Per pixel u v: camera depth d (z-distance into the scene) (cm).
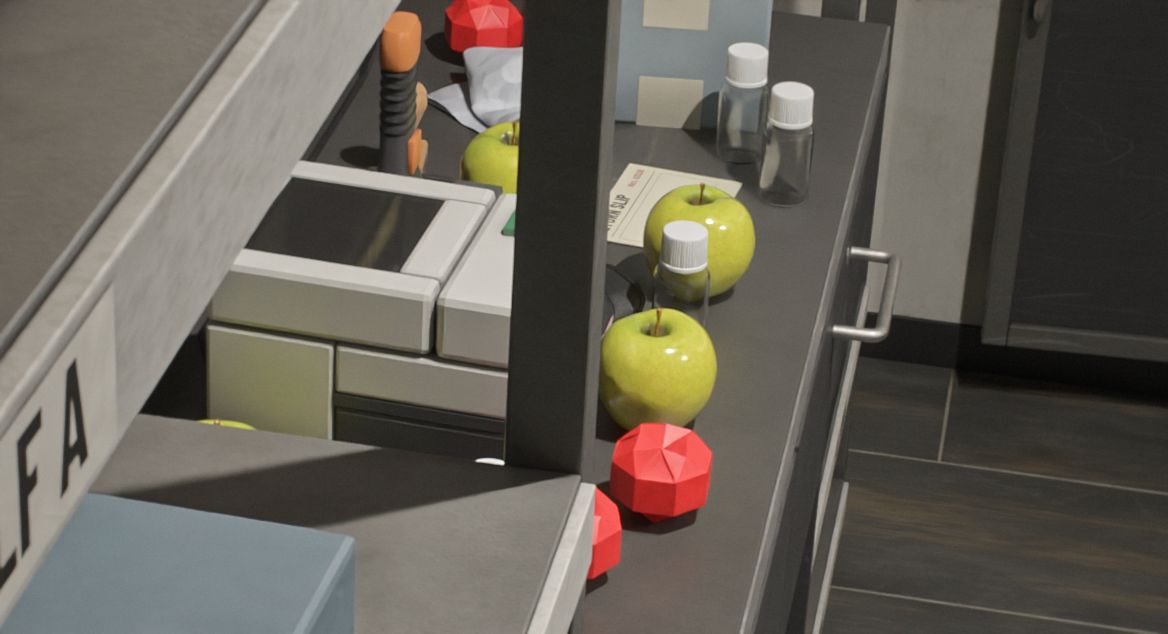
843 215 213.0
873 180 246.2
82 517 87.8
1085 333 358.7
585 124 104.0
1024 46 342.4
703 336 182.2
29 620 83.0
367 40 62.6
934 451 361.6
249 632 83.1
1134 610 333.4
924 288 376.3
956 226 371.6
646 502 173.1
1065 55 343.3
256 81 54.0
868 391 373.7
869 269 376.5
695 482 173.2
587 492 109.9
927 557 340.6
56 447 45.0
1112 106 345.6
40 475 44.4
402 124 193.7
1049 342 359.7
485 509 108.1
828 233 210.0
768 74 234.0
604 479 179.3
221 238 53.0
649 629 165.6
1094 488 356.0
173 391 185.9
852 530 344.9
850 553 340.5
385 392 170.7
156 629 83.0
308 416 172.6
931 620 329.4
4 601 43.5
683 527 175.1
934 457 360.3
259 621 83.6
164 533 87.3
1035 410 371.7
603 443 183.0
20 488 43.6
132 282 47.9
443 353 168.6
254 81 53.9
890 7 308.6
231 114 52.6
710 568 171.4
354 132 220.6
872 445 362.0
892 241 374.1
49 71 52.4
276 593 84.8
